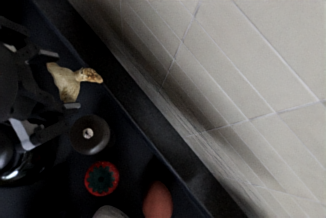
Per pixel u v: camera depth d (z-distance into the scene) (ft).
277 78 1.333
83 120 1.301
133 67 3.850
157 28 2.156
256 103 1.663
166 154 4.344
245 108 1.828
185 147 4.399
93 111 1.840
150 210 1.611
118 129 1.841
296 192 2.091
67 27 4.481
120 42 3.480
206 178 4.361
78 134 1.285
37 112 0.951
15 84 0.736
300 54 1.110
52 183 1.739
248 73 1.510
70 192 1.743
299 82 1.226
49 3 4.509
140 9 2.183
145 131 4.362
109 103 1.862
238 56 1.478
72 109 1.102
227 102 1.997
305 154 1.602
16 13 1.796
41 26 1.890
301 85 1.228
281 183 2.216
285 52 1.172
